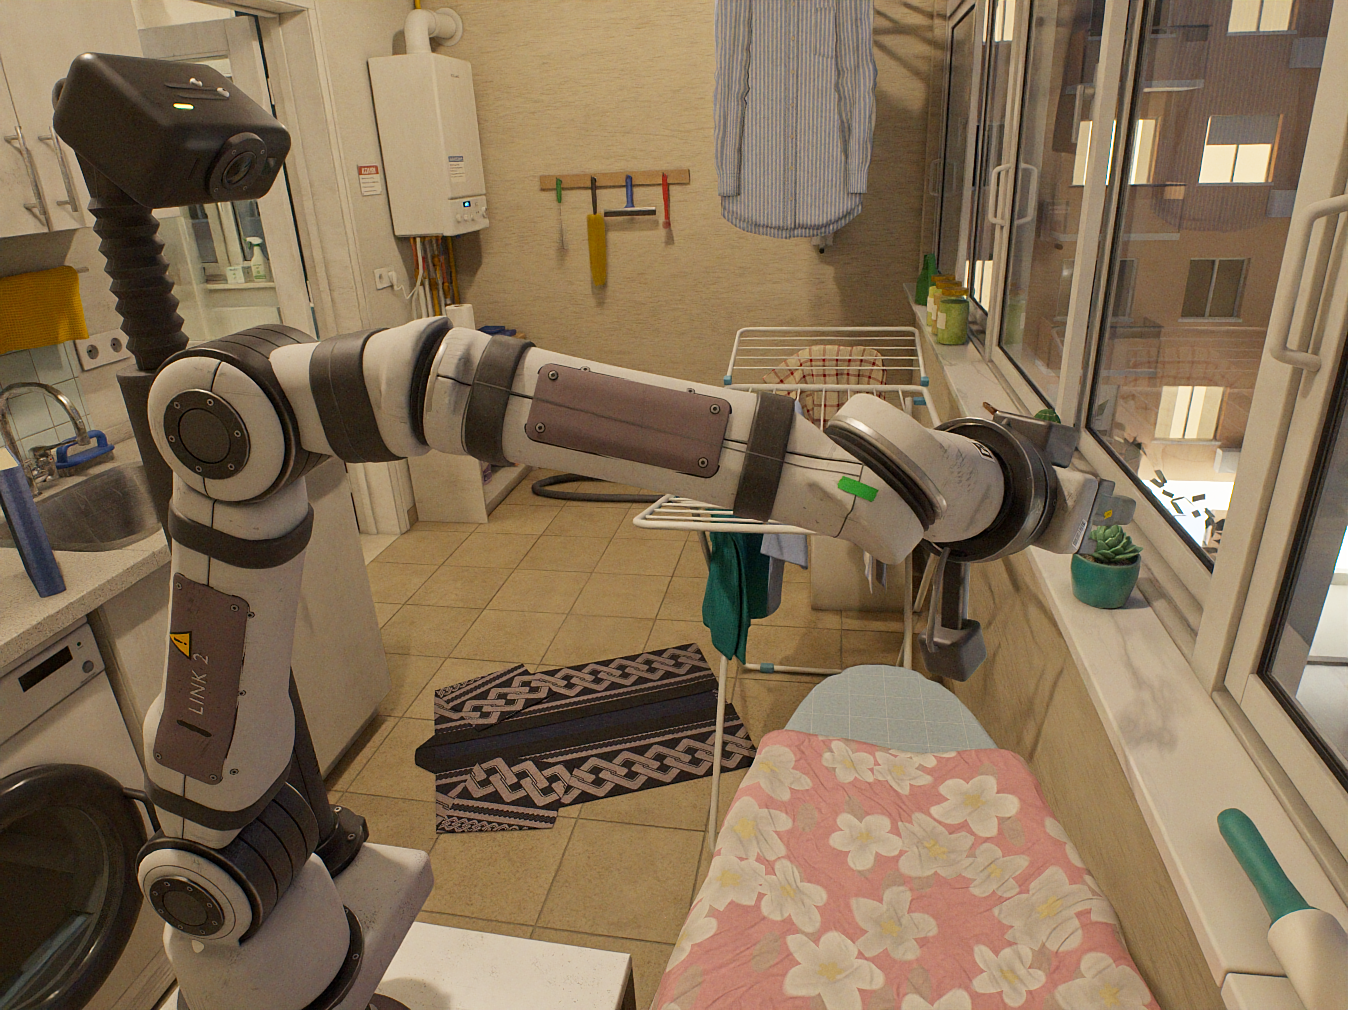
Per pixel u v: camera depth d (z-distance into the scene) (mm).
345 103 3213
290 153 3161
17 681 1316
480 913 1831
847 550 2878
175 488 376
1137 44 1298
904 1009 653
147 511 2047
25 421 1944
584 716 2472
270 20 2965
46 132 1642
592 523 3794
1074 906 724
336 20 3125
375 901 595
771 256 3857
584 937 1763
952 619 405
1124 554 1034
